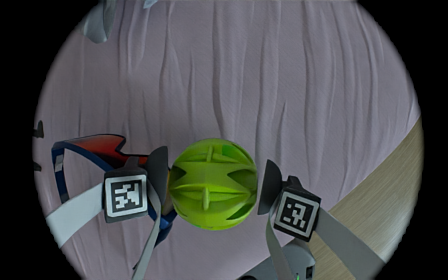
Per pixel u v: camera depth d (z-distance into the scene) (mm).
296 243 610
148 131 184
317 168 171
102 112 188
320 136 168
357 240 54
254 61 165
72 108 190
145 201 82
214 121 174
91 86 187
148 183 88
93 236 207
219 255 191
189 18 168
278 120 169
